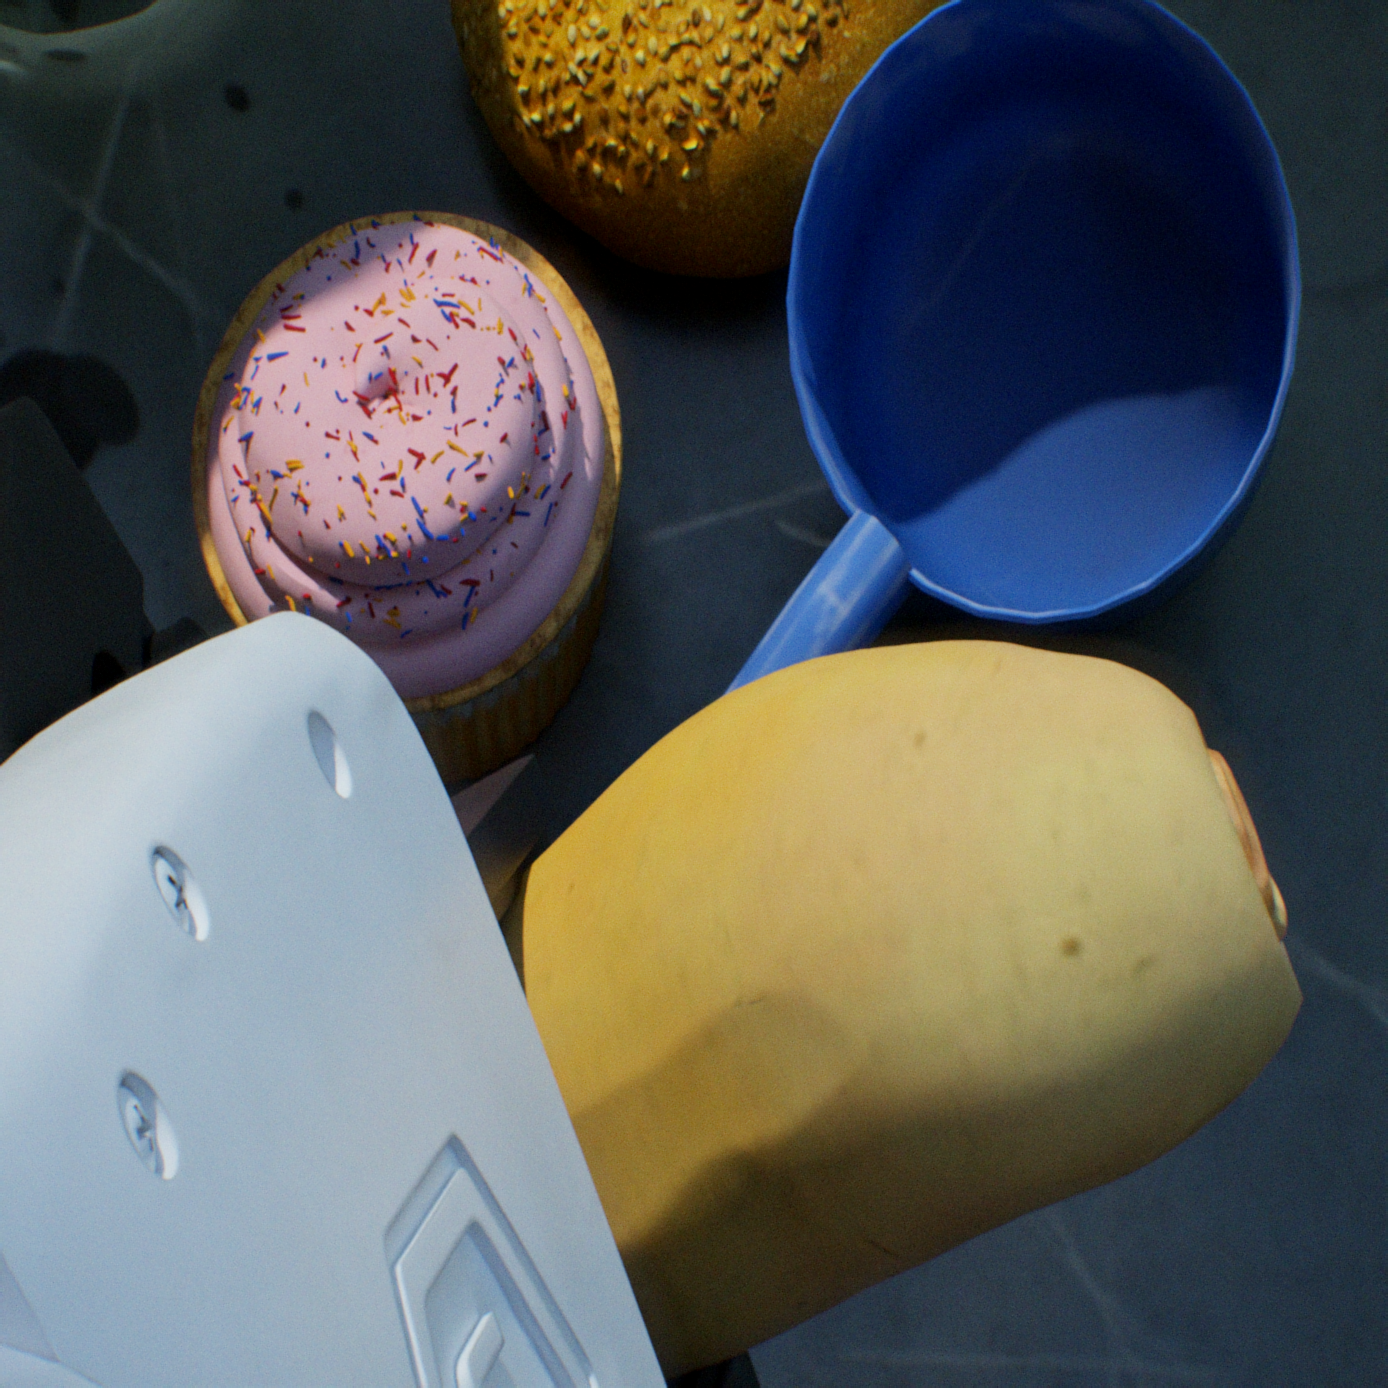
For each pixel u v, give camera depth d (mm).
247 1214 249
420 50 631
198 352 616
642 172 596
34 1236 227
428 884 303
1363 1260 562
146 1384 231
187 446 611
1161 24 564
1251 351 587
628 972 355
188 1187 244
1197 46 561
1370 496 599
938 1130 343
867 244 594
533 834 378
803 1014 344
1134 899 335
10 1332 224
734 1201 354
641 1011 353
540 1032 361
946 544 593
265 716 285
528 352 554
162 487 609
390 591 552
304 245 621
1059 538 593
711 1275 359
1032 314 599
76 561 318
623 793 364
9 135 630
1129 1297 562
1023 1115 340
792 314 567
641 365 612
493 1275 289
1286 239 559
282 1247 252
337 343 557
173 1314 236
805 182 598
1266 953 340
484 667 560
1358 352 607
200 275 620
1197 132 586
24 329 619
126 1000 247
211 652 293
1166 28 564
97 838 256
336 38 633
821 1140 347
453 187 623
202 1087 251
